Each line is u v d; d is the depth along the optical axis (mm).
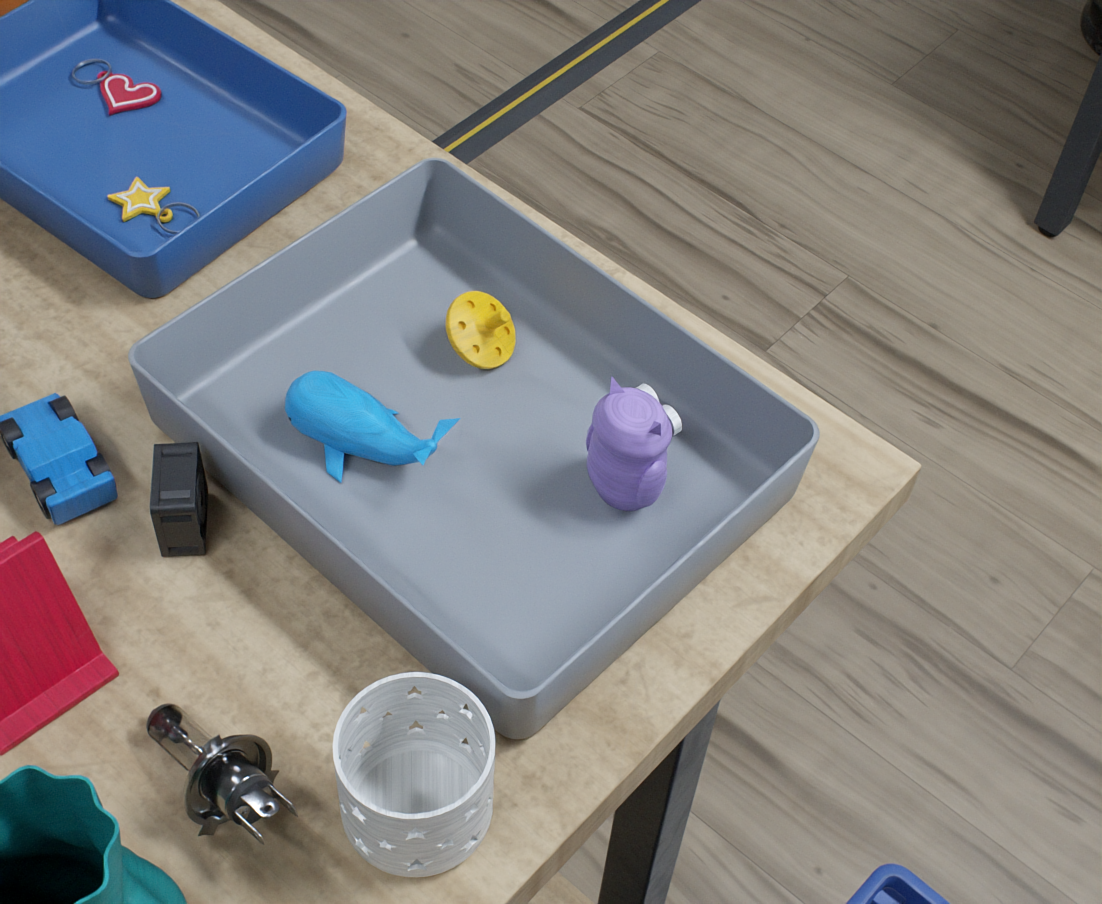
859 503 778
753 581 746
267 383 802
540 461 780
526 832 662
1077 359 2070
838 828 1644
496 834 661
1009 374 2047
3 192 860
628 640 704
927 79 2412
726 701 1729
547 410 800
